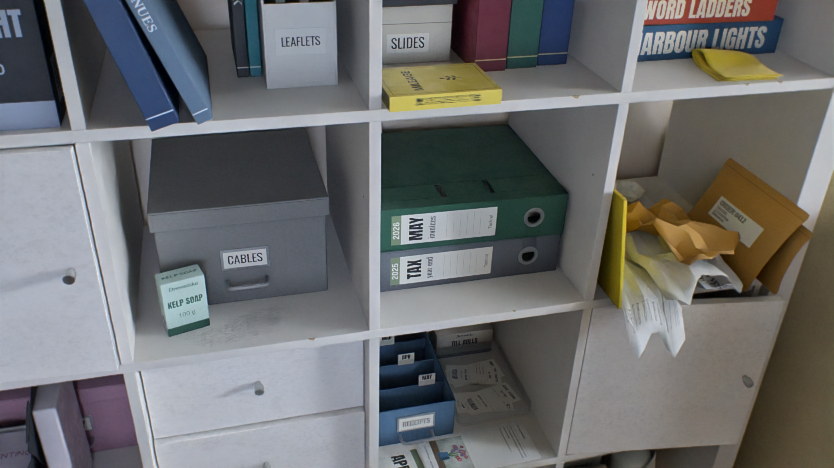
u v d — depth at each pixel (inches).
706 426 56.17
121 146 47.62
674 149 61.84
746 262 50.68
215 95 39.69
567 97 41.10
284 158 49.72
